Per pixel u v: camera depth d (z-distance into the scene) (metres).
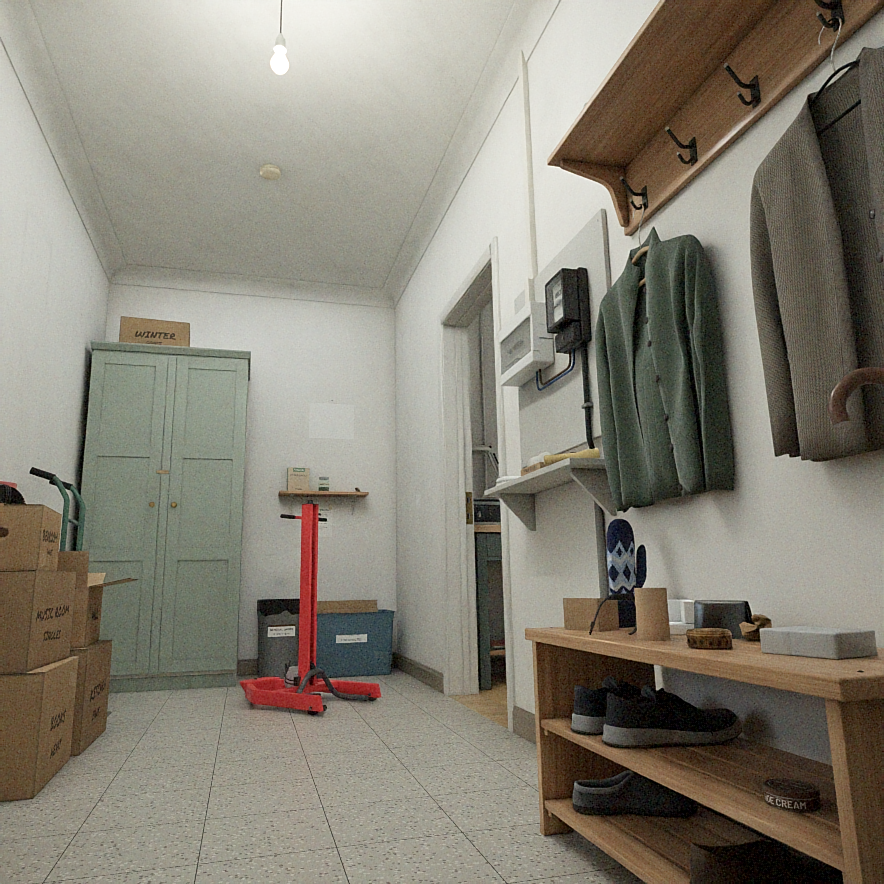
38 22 2.751
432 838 1.619
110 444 4.153
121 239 4.481
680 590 1.731
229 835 1.664
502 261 3.073
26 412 3.176
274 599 4.705
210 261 4.809
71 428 3.981
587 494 2.225
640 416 1.810
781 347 1.341
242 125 3.391
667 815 1.502
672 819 1.490
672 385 1.704
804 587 1.348
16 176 2.933
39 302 3.307
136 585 4.047
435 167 3.765
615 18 2.158
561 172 2.504
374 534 5.023
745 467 1.520
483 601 3.877
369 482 5.089
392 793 1.969
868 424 1.190
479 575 3.901
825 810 0.994
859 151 1.230
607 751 1.364
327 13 2.734
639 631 1.359
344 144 3.553
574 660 1.726
